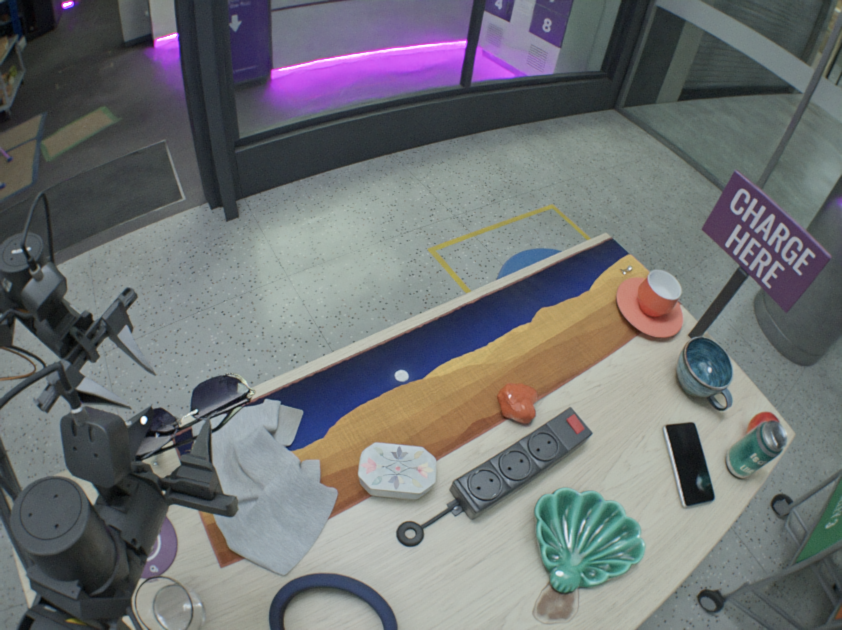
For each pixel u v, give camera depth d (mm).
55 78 3441
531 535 612
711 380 790
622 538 602
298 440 661
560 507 628
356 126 2482
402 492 599
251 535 561
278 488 591
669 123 3729
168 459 609
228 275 2060
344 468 645
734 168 3434
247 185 2350
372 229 2343
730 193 689
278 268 2119
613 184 2891
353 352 769
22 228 2097
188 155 2614
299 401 701
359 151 2626
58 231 2112
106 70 3485
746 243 697
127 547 269
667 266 2460
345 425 687
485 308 856
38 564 183
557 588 554
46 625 178
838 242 1682
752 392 806
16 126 2834
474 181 2693
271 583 528
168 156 2596
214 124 1847
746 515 1579
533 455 646
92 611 194
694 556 597
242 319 1922
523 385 727
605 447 710
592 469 684
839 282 1732
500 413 729
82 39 4202
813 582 1359
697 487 664
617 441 718
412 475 612
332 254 2209
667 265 2466
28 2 4259
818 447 1806
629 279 924
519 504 641
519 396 710
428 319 828
